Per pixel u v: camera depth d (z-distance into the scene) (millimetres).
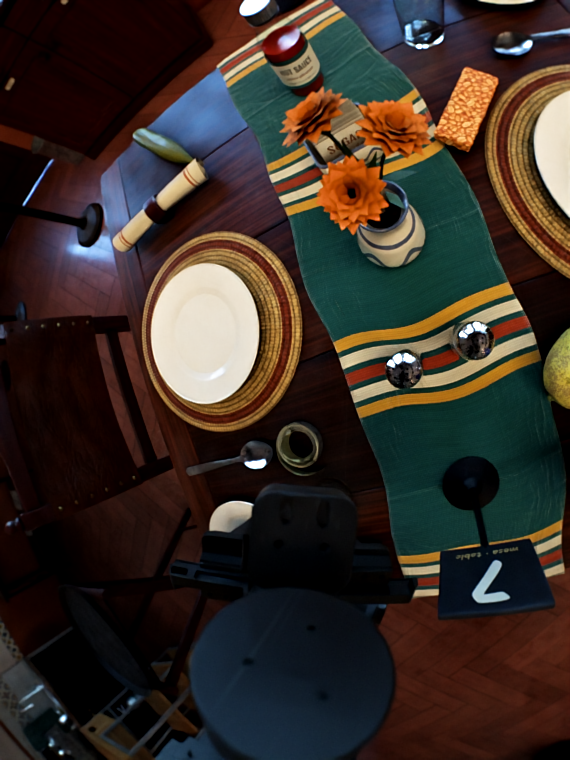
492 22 199
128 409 767
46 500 2628
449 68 244
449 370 320
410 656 1170
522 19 181
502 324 286
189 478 517
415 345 333
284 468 431
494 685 989
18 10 533
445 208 290
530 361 278
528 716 906
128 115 1391
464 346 238
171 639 2038
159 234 470
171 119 429
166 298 454
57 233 1888
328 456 400
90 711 1897
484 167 261
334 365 379
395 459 361
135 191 485
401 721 1243
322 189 165
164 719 1029
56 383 629
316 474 411
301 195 358
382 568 185
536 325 270
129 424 1725
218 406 459
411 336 333
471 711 1049
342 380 377
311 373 393
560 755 739
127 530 1952
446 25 226
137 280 506
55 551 2836
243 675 69
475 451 318
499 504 311
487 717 1010
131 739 1146
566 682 821
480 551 203
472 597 161
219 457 479
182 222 446
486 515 319
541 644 884
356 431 379
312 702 62
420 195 299
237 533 203
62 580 2790
